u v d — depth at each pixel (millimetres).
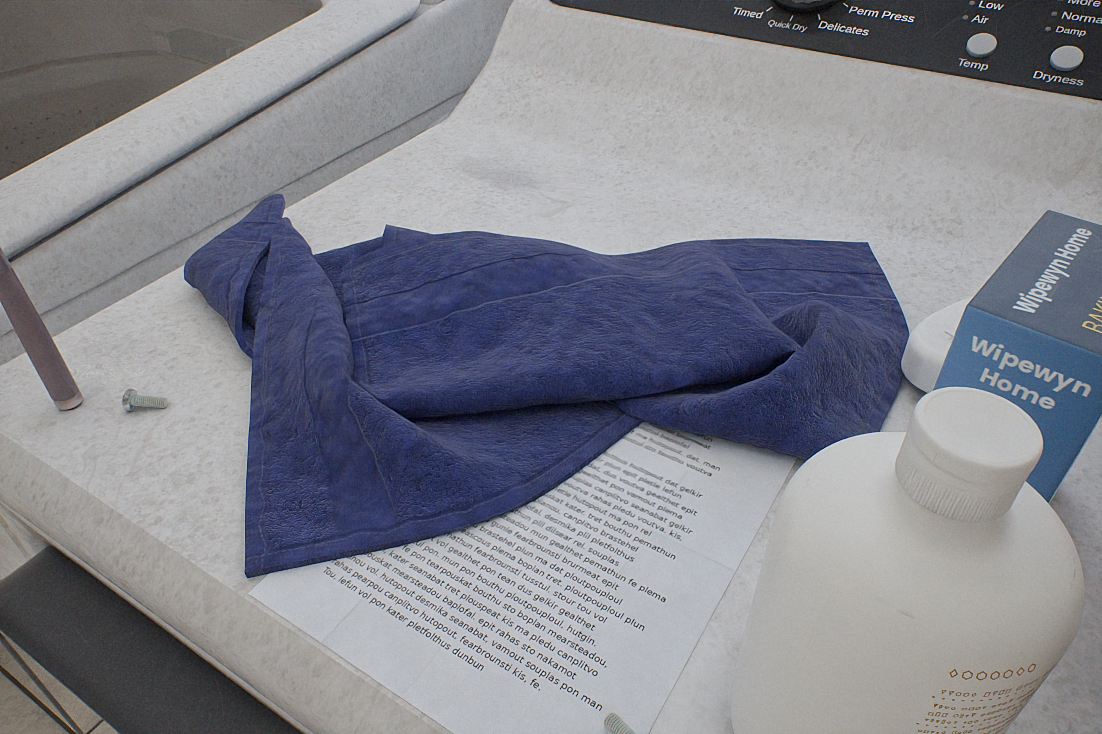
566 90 683
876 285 493
